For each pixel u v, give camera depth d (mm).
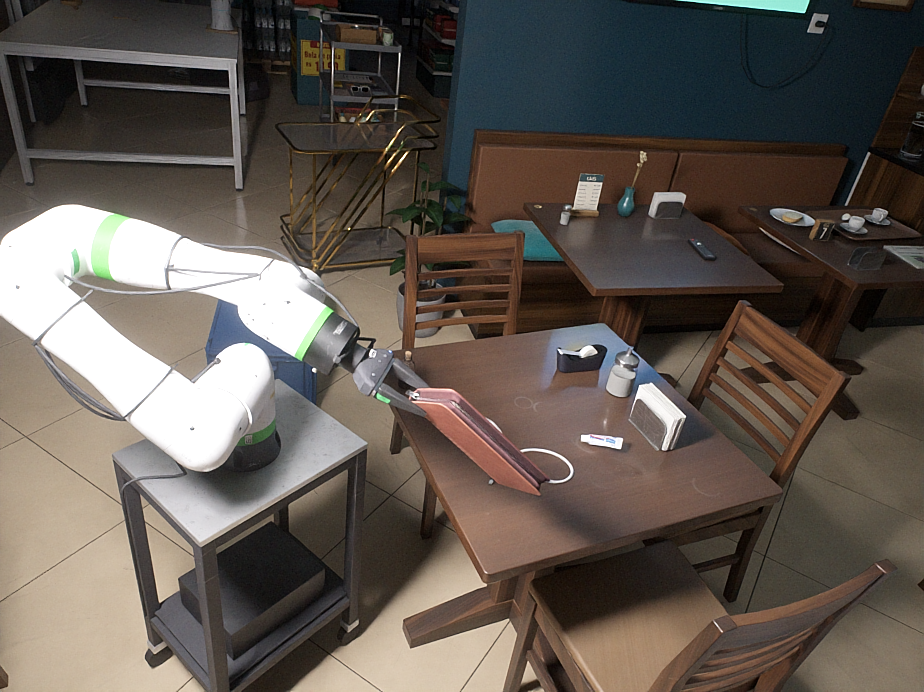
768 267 3559
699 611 1684
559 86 3256
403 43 9802
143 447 1530
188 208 4366
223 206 4455
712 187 3660
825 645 2202
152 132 5463
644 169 3494
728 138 3651
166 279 1294
